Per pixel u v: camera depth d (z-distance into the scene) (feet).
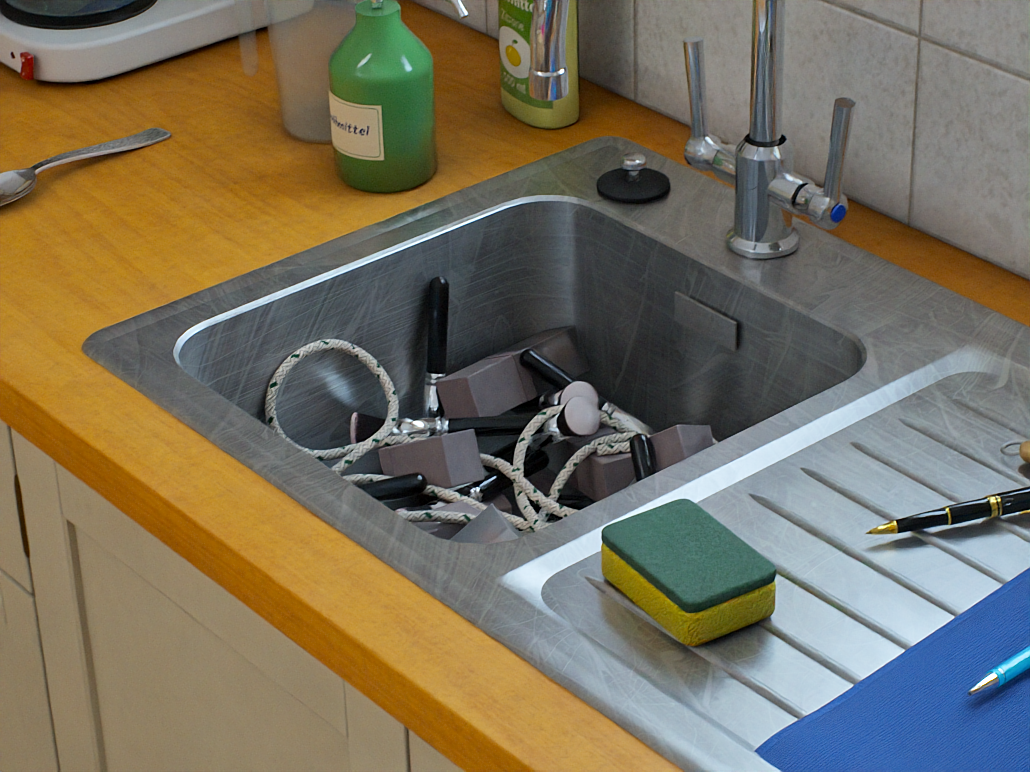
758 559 4.912
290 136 6.816
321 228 6.356
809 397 5.999
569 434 6.069
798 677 4.778
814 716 4.645
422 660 4.829
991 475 5.349
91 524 5.823
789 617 4.939
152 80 7.151
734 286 6.092
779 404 6.088
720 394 6.244
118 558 5.773
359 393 6.318
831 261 6.126
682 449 5.827
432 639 4.885
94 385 5.730
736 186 6.123
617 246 6.387
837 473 5.370
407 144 6.449
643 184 6.444
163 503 5.336
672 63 6.762
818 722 4.627
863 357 5.751
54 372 5.783
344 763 5.306
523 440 6.119
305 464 5.412
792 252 6.170
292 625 5.072
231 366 6.036
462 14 6.105
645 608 4.938
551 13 5.437
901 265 6.117
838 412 5.540
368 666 4.886
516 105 6.847
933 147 6.123
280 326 6.092
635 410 6.518
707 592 4.823
